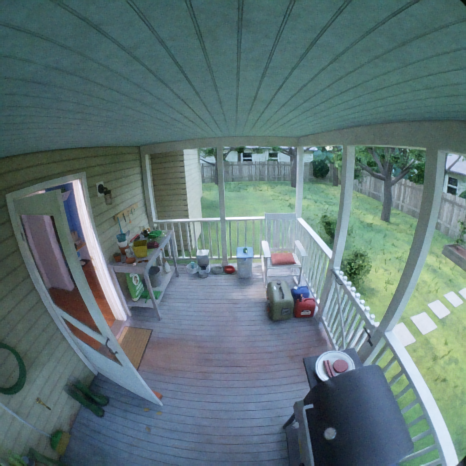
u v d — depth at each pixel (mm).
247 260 3510
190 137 2704
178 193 4018
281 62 437
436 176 603
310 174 13835
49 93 336
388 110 667
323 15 184
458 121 356
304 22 223
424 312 1883
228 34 296
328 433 472
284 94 765
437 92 274
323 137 1999
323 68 432
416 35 115
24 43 92
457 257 2640
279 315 2337
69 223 3667
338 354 991
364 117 945
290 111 1119
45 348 972
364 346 1205
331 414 550
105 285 2174
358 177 5348
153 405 1313
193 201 4644
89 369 1438
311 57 376
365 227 5158
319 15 188
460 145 391
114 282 2299
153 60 381
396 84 372
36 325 954
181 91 691
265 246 3060
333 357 988
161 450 871
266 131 2305
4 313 660
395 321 958
